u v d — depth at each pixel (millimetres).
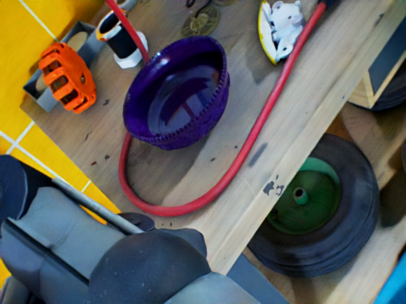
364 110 1173
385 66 555
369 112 1162
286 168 423
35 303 75
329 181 1062
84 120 643
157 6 705
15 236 67
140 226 113
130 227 70
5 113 801
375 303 1098
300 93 446
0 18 736
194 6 644
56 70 580
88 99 622
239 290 58
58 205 71
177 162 490
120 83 643
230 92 503
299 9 506
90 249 65
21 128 832
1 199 71
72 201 76
